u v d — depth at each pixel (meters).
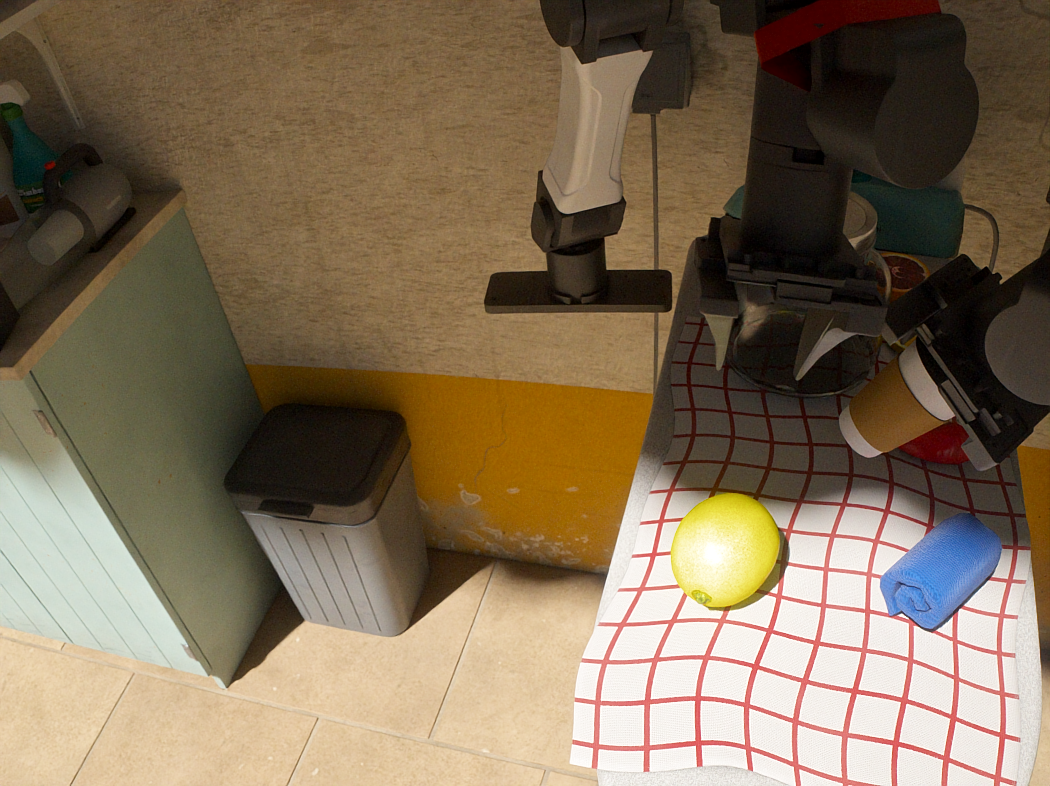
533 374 1.421
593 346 1.329
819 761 0.545
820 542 0.650
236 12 1.061
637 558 0.679
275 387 1.674
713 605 0.611
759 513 0.597
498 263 1.270
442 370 1.488
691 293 0.875
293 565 1.673
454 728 1.628
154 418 1.432
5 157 1.304
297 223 1.337
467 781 1.557
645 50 0.578
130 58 1.170
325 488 1.473
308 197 1.289
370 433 1.534
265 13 1.051
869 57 0.313
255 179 1.292
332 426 1.569
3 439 1.294
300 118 1.176
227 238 1.410
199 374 1.522
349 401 1.633
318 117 1.165
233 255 1.437
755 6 0.344
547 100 1.030
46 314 1.180
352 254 1.352
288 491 1.498
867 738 0.546
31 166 1.266
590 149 0.687
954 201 0.812
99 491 1.344
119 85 1.217
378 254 1.335
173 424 1.482
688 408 0.768
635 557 0.680
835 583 0.624
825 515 0.664
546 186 0.777
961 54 0.300
